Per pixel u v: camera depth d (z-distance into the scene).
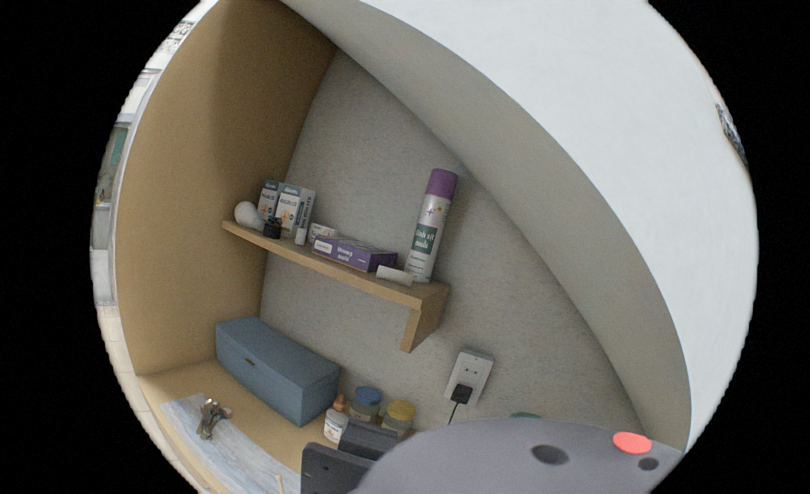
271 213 0.676
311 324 0.768
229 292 0.687
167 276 0.460
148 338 0.384
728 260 0.054
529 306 0.612
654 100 0.064
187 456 0.218
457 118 0.206
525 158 0.128
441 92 0.171
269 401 0.567
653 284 0.071
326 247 0.563
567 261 0.247
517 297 0.620
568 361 0.582
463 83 0.112
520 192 0.221
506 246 0.627
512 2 0.078
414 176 0.685
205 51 0.335
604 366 0.553
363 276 0.509
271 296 0.812
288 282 0.790
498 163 0.210
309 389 0.558
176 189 0.442
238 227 0.591
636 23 0.059
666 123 0.064
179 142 0.404
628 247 0.078
